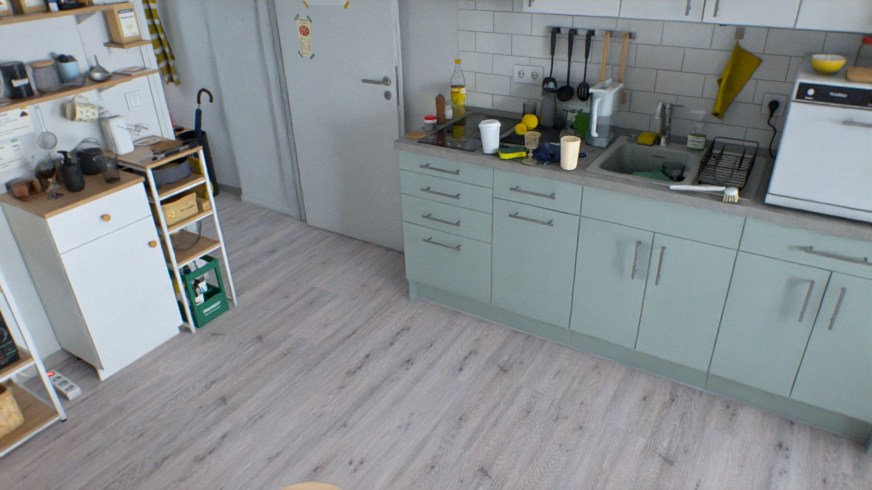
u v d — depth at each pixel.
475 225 2.732
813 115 1.847
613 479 2.160
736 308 2.247
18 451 2.332
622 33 2.578
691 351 2.425
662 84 2.587
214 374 2.719
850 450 2.243
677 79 2.546
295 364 2.769
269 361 2.792
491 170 2.559
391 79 3.163
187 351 2.871
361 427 2.414
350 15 3.125
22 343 2.655
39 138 2.408
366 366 2.746
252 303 3.224
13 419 2.338
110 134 2.640
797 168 1.935
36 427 2.372
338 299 3.240
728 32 2.370
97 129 2.723
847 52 2.192
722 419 2.403
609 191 2.316
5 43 2.326
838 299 2.001
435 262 2.963
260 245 3.806
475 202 2.677
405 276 3.434
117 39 2.609
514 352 2.811
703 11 2.238
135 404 2.556
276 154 3.994
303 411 2.501
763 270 2.133
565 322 2.699
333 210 3.840
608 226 2.382
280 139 3.863
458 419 2.441
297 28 3.349
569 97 2.752
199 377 2.703
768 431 2.340
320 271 3.505
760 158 2.439
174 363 2.793
